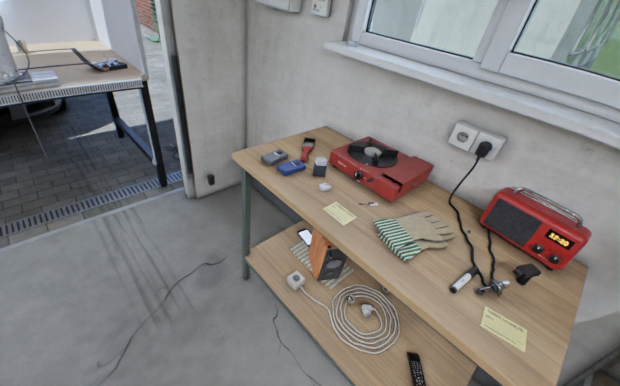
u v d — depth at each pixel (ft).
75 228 6.113
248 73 6.433
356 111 4.602
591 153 2.748
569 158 2.885
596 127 2.397
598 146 2.694
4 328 4.340
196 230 6.487
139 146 7.747
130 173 7.862
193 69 5.663
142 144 7.758
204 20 5.350
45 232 5.930
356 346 4.144
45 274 5.182
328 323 4.367
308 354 4.649
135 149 8.847
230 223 6.794
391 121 4.203
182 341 4.572
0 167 7.381
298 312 4.448
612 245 2.844
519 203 2.946
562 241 2.717
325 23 4.490
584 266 3.022
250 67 6.304
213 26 5.514
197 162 6.817
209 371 4.283
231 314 5.022
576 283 2.813
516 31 2.871
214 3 5.321
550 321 2.428
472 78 3.313
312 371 4.457
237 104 6.763
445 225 3.154
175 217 6.733
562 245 2.725
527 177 3.204
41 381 3.878
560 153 2.925
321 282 4.940
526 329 2.341
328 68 4.733
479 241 3.140
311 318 4.397
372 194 3.606
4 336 4.248
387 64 3.550
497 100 2.842
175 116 6.074
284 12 5.043
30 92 4.725
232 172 7.742
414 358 4.049
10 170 7.339
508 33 2.921
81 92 5.235
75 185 7.199
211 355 4.461
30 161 7.739
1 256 5.337
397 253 2.808
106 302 4.921
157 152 6.960
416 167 3.715
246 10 5.774
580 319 3.262
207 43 5.596
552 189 3.073
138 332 4.598
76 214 6.434
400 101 4.001
